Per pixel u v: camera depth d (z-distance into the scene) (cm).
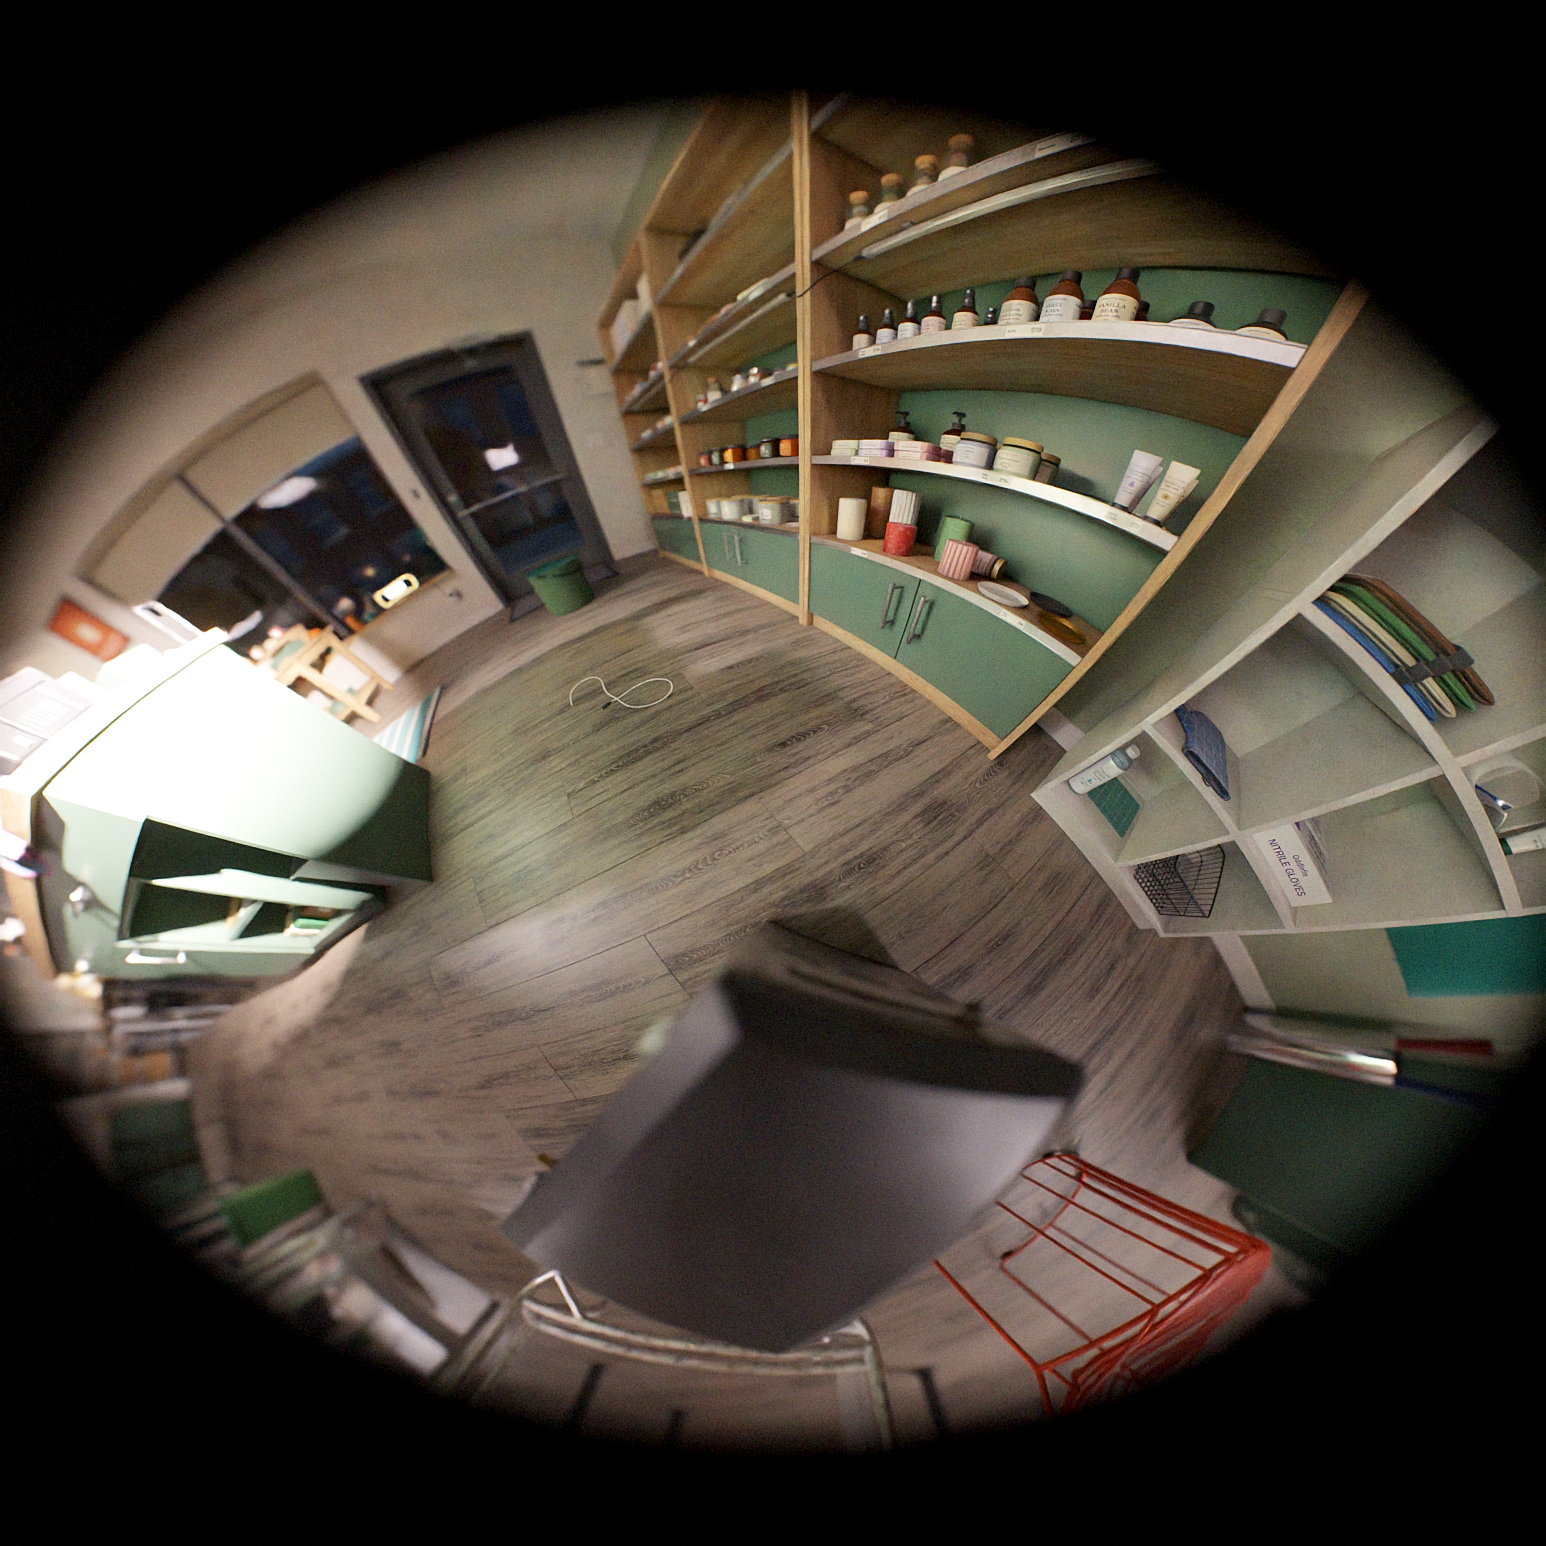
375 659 108.6
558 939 52.3
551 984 45.9
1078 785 54.2
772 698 85.9
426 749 85.3
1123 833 49.6
